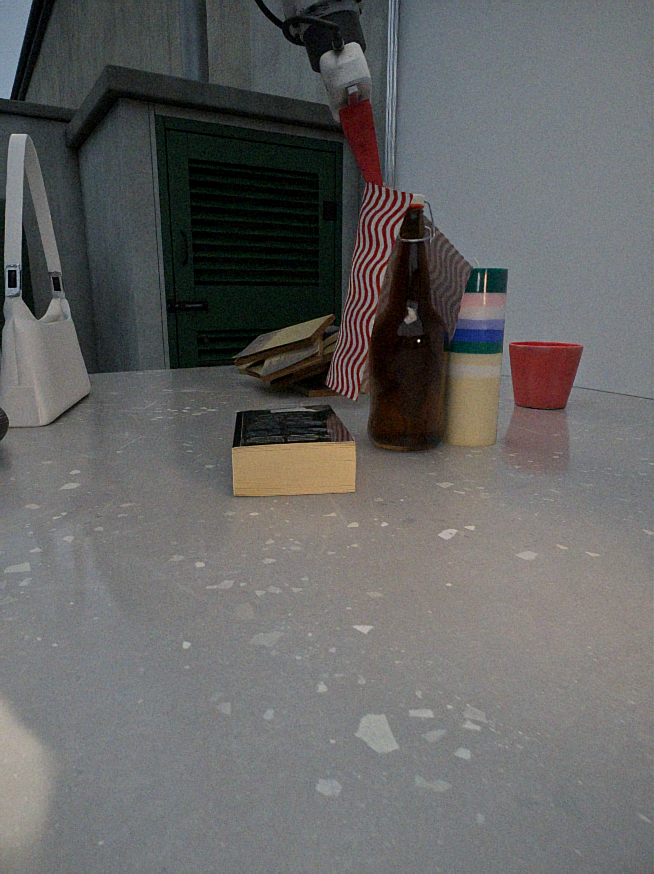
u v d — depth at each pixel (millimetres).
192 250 2325
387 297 689
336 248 2643
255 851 188
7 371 759
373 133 601
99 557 396
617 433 752
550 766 222
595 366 1084
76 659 286
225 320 2453
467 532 439
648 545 417
